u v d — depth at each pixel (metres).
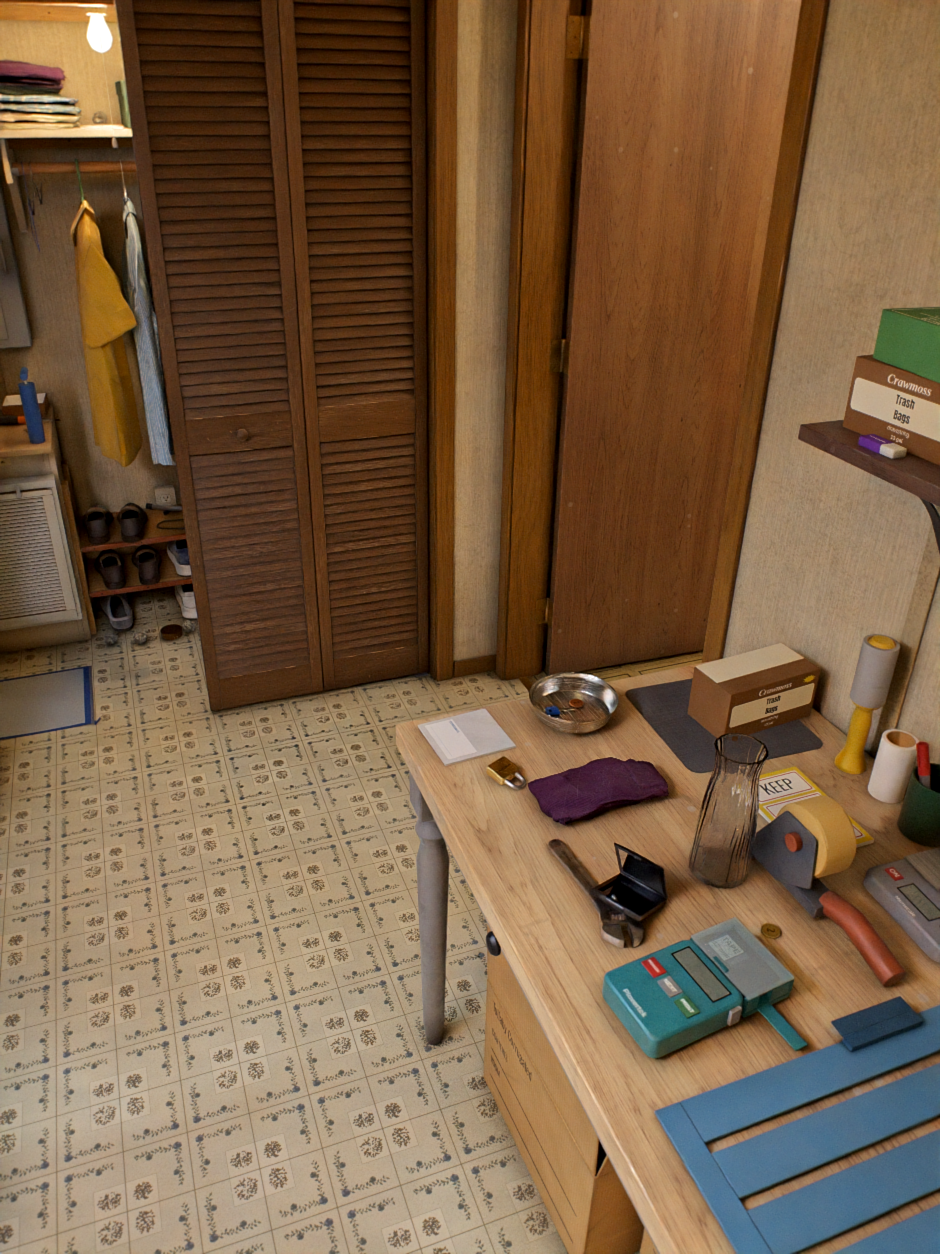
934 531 1.315
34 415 2.856
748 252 2.656
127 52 2.084
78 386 3.264
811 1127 0.963
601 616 3.089
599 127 2.368
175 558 3.422
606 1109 0.988
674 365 2.748
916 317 1.149
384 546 2.891
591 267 2.531
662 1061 1.038
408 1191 1.661
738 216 2.596
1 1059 1.875
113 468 3.433
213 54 2.150
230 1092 1.823
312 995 2.025
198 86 2.167
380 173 2.390
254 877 2.330
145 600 3.593
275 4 2.140
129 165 2.735
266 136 2.272
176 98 2.165
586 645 3.125
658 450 2.864
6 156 2.604
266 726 2.888
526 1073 1.610
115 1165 1.692
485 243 2.525
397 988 2.045
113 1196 1.643
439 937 1.763
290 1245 1.578
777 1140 0.951
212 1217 1.615
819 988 1.127
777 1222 0.880
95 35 2.385
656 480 2.912
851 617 1.541
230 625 2.830
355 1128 1.763
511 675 3.130
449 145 2.367
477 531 2.925
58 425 3.299
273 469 2.660
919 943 1.174
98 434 3.083
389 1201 1.645
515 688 3.093
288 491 2.701
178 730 2.863
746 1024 1.081
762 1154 0.938
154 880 2.315
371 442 2.719
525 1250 1.576
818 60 1.404
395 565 2.931
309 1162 1.704
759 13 2.360
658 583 3.101
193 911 2.229
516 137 2.385
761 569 1.746
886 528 1.438
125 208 2.730
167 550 3.524
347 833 2.474
